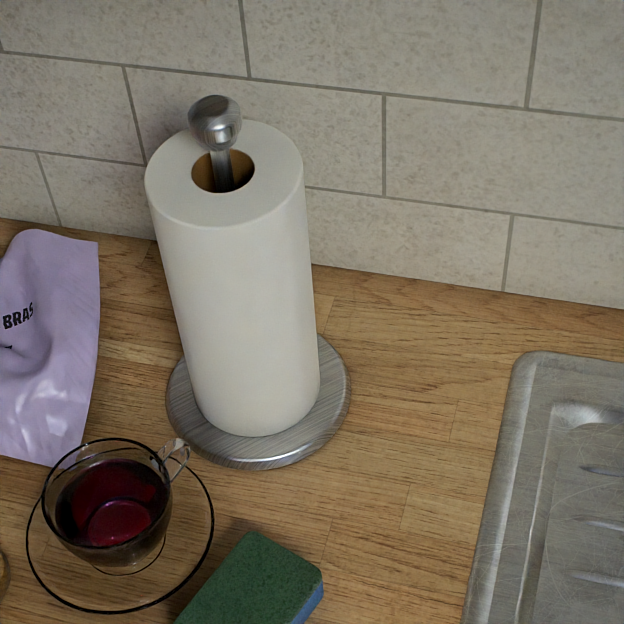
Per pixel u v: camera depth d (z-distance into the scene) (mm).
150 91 857
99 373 921
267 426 845
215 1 773
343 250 943
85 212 996
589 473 830
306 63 795
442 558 797
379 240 921
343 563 802
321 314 935
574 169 806
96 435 886
